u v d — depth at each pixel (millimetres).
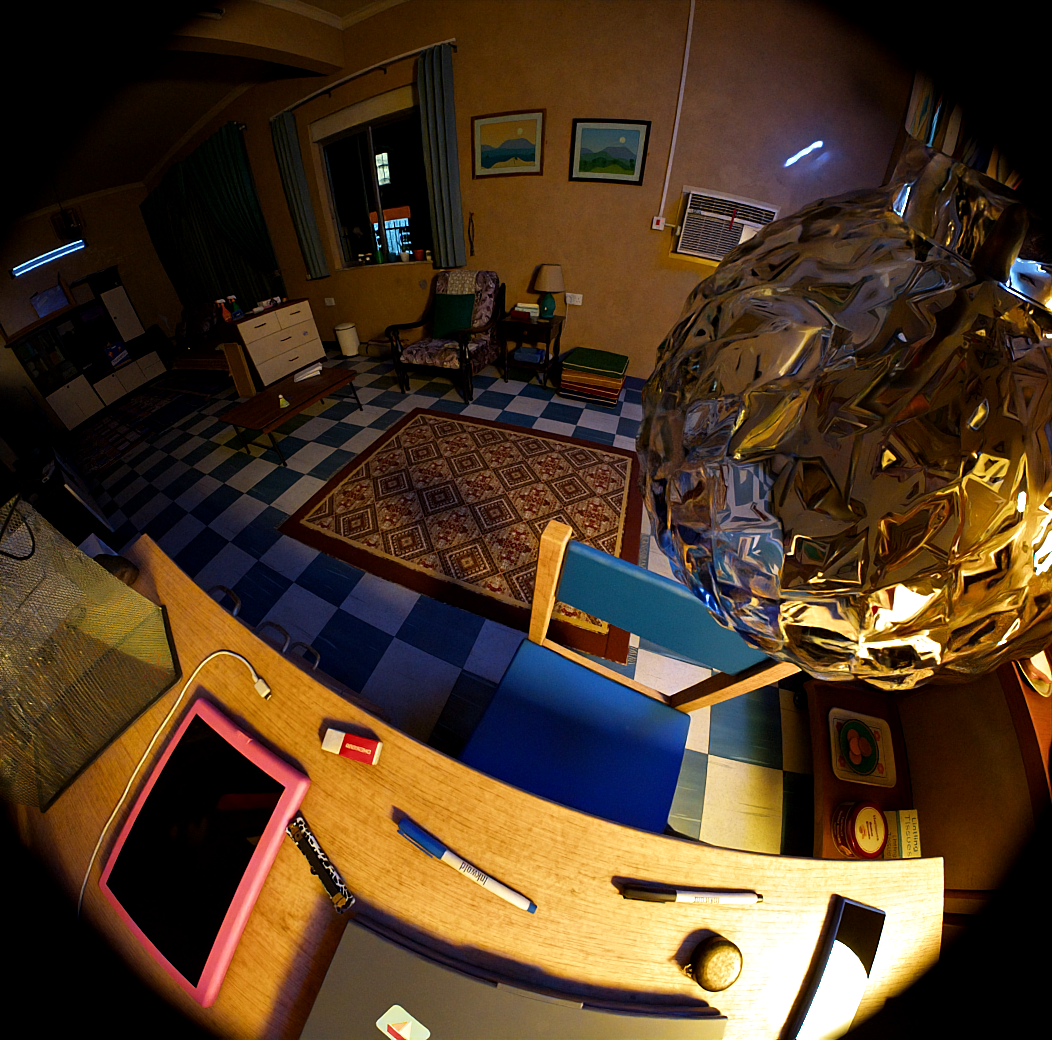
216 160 1721
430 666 990
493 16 890
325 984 98
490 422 2113
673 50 856
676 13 667
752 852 189
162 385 3236
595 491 1632
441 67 1134
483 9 854
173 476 1691
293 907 147
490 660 1014
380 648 1022
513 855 200
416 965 122
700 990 109
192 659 286
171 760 195
